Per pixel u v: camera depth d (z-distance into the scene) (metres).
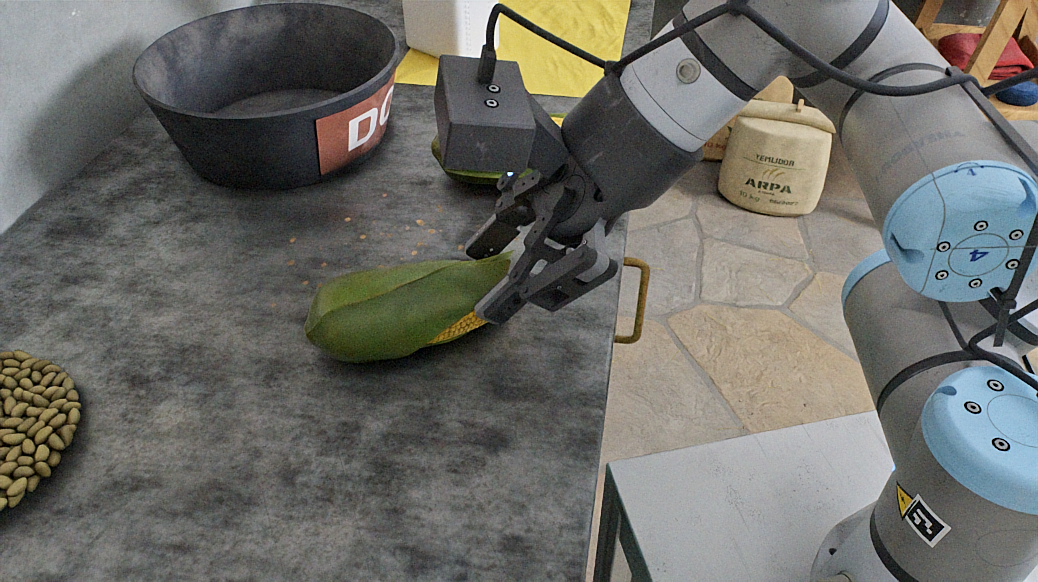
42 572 0.424
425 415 0.504
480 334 0.559
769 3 0.391
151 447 0.486
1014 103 1.794
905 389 0.486
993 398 0.439
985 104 0.360
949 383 0.448
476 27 0.852
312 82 0.818
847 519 0.567
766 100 2.057
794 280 1.826
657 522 0.614
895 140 0.366
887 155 0.366
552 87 0.834
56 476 0.470
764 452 0.664
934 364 0.481
